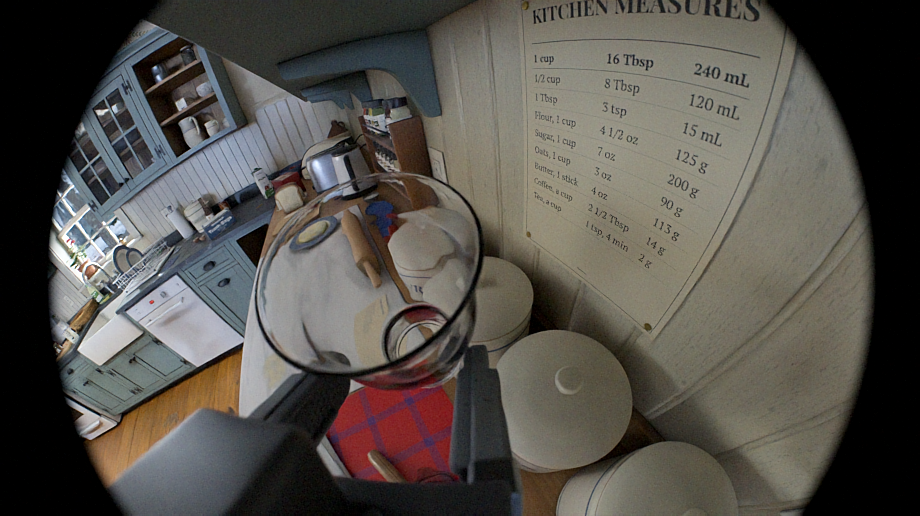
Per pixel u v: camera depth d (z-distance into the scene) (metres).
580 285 0.284
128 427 1.039
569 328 0.339
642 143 0.138
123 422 1.064
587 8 0.109
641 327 0.211
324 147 1.295
